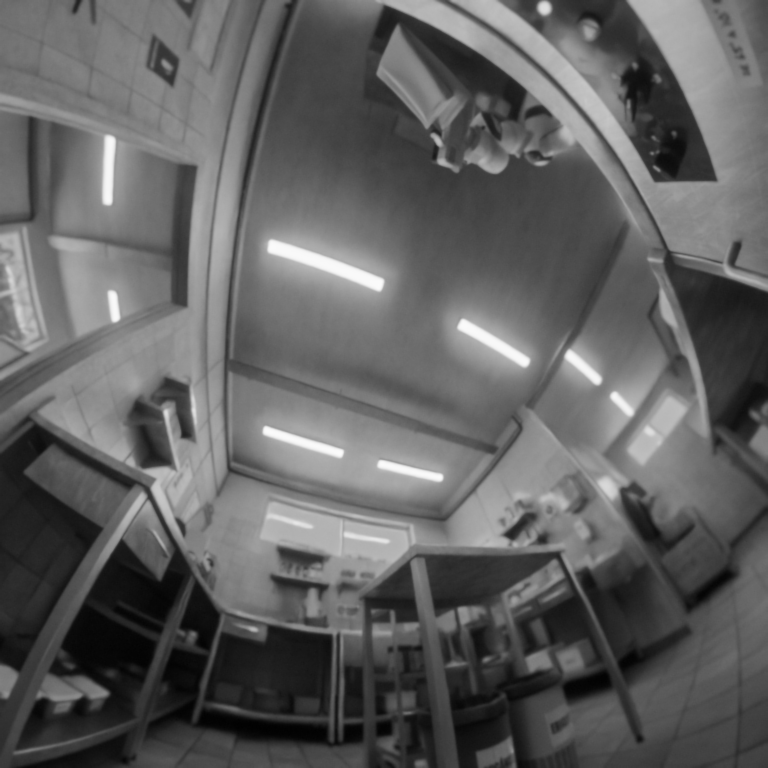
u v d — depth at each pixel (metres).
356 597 2.582
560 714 0.305
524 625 1.779
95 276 1.981
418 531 3.745
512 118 0.809
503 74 0.848
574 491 1.749
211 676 1.405
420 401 2.905
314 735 1.162
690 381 1.926
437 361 2.618
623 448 3.182
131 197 1.607
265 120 1.395
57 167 1.187
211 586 1.497
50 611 0.450
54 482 0.402
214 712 1.167
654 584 0.781
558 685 0.380
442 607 0.979
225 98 0.885
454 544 3.491
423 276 2.147
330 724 1.095
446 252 2.012
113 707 0.351
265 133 1.481
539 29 0.077
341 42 1.067
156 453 1.321
